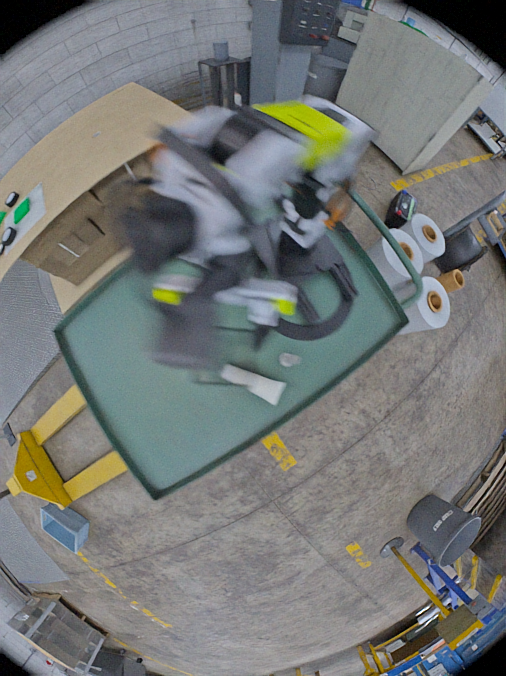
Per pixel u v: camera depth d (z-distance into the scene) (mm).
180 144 114
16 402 1343
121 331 601
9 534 1253
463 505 1362
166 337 143
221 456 592
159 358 141
